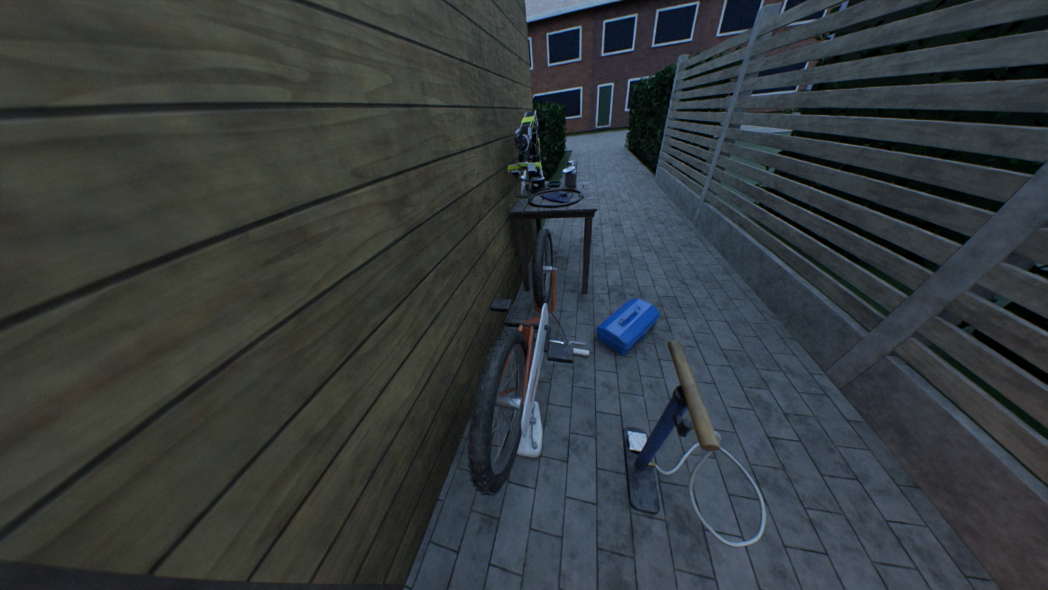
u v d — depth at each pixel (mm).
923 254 686
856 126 886
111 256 211
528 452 854
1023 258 519
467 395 998
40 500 174
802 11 1121
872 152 832
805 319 1085
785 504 678
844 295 917
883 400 766
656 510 703
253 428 323
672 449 839
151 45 224
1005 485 496
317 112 388
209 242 277
